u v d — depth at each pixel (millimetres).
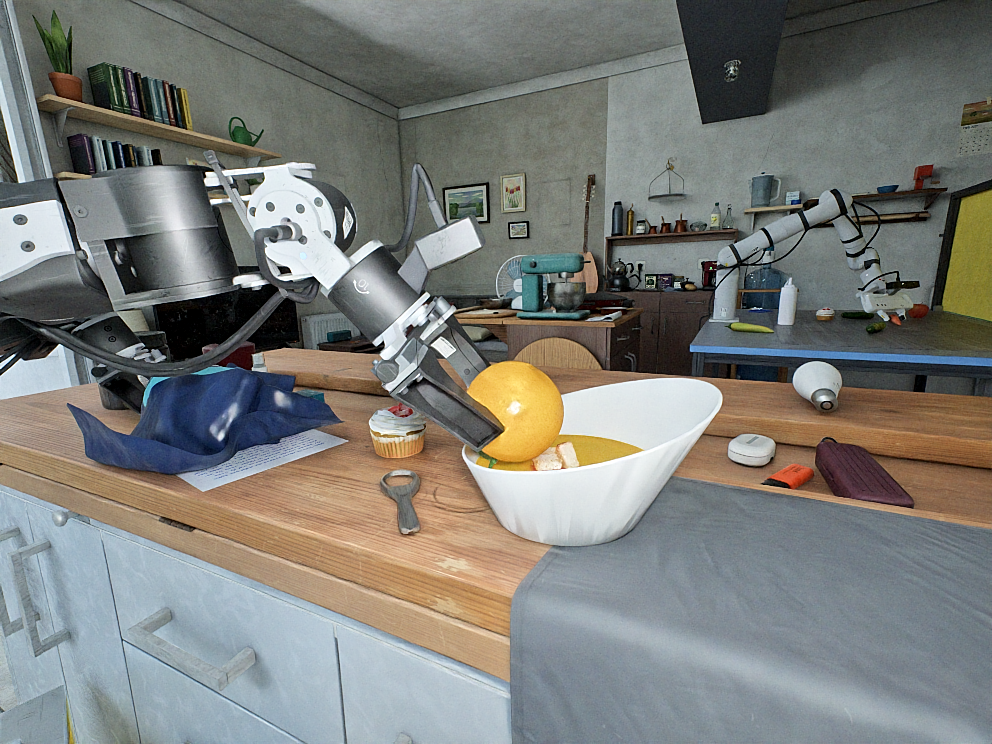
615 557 339
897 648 257
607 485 303
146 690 640
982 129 2939
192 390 562
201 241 295
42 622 763
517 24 3121
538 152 4159
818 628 271
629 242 3937
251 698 525
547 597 297
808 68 3241
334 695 456
